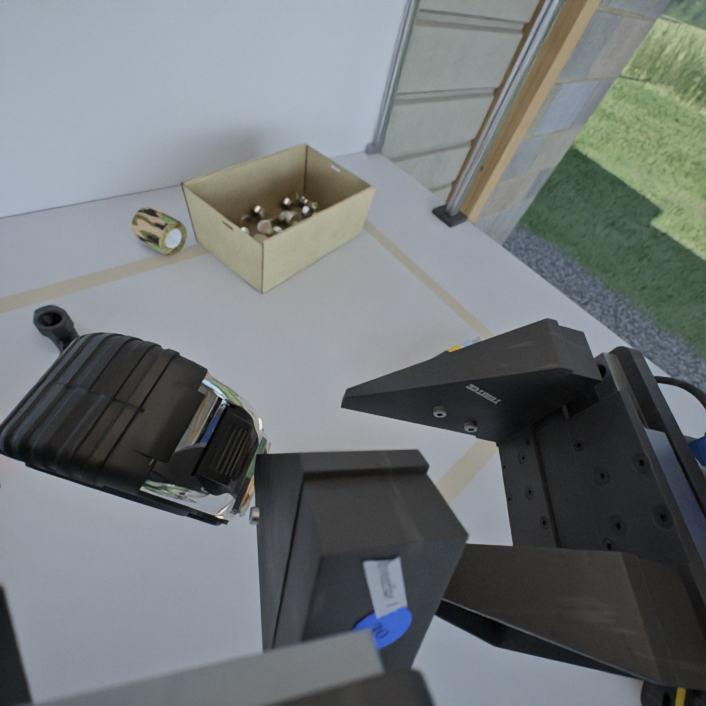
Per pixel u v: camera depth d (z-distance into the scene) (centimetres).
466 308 57.8
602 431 12.2
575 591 8.6
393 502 5.7
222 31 48.6
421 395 14.8
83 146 47.9
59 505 30.5
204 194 48.7
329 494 5.5
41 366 37.1
